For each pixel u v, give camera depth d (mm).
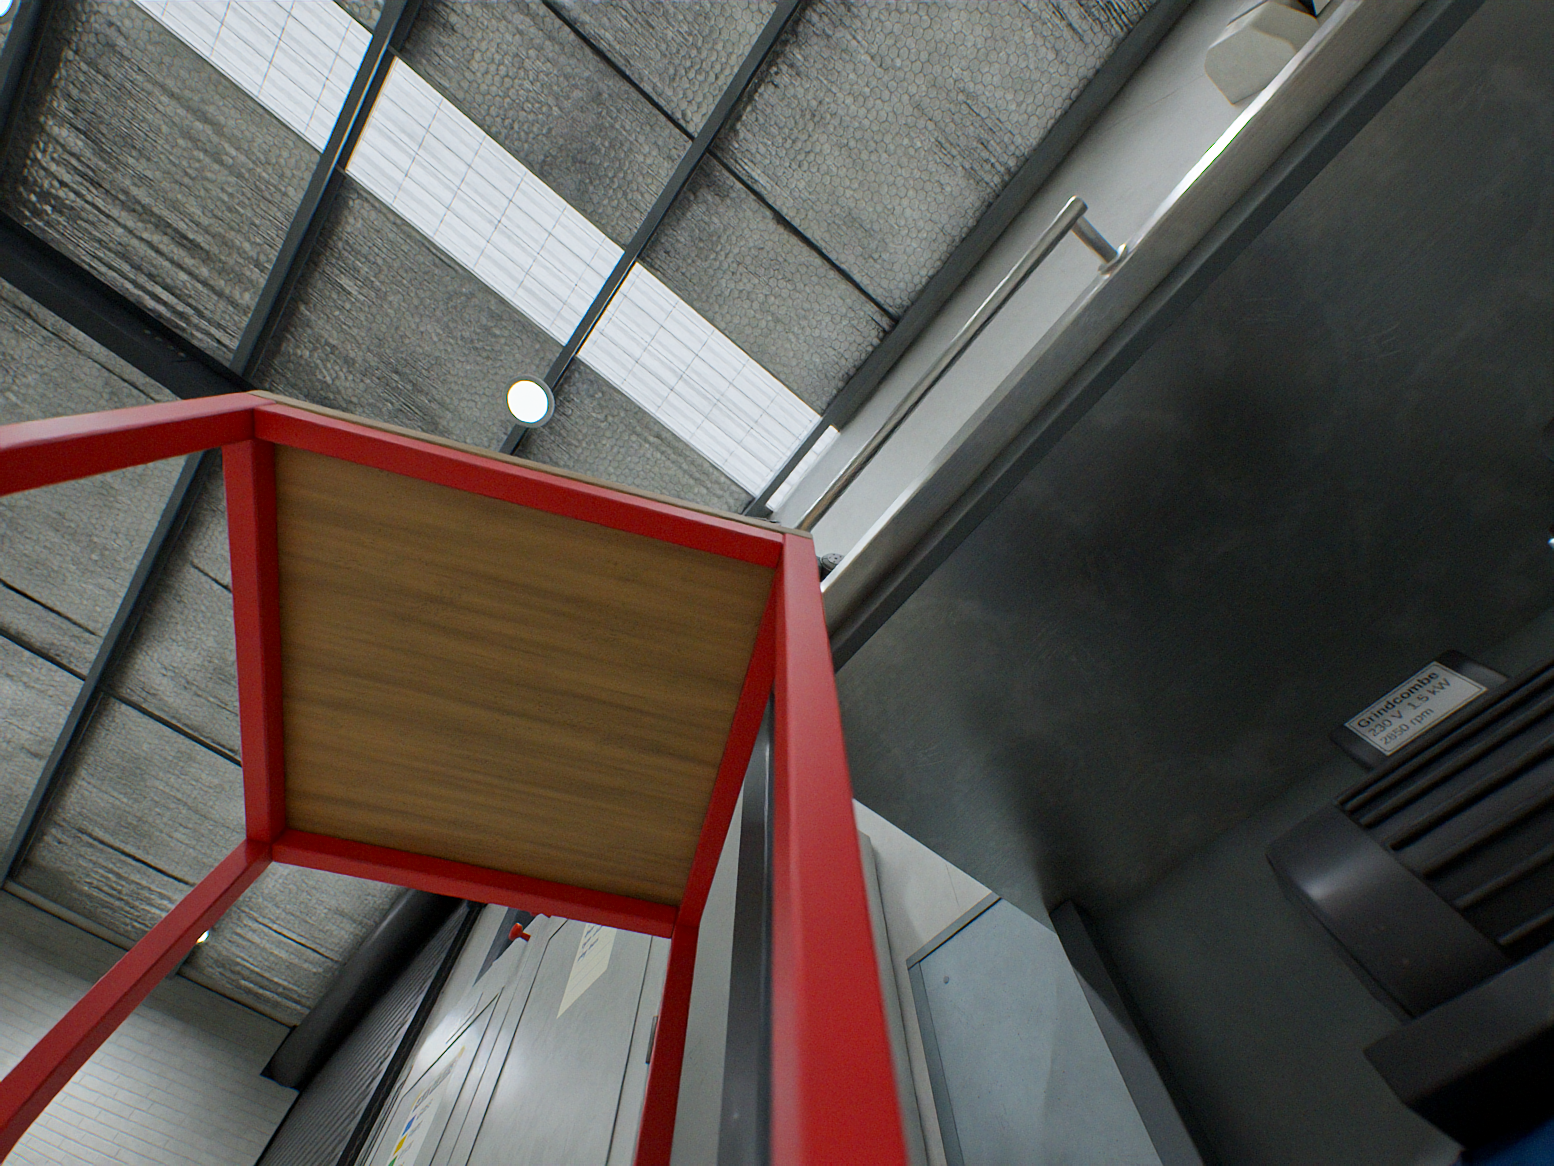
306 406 474
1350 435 635
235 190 4136
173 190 4147
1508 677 430
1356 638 718
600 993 948
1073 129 3936
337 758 588
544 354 4443
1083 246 2665
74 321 3997
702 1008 823
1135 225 2336
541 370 4484
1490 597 698
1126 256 579
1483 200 561
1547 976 282
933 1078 947
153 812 6008
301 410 467
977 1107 871
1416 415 628
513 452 4700
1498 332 600
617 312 4387
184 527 5013
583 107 3888
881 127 3878
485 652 544
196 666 5408
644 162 3995
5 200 4231
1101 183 2997
